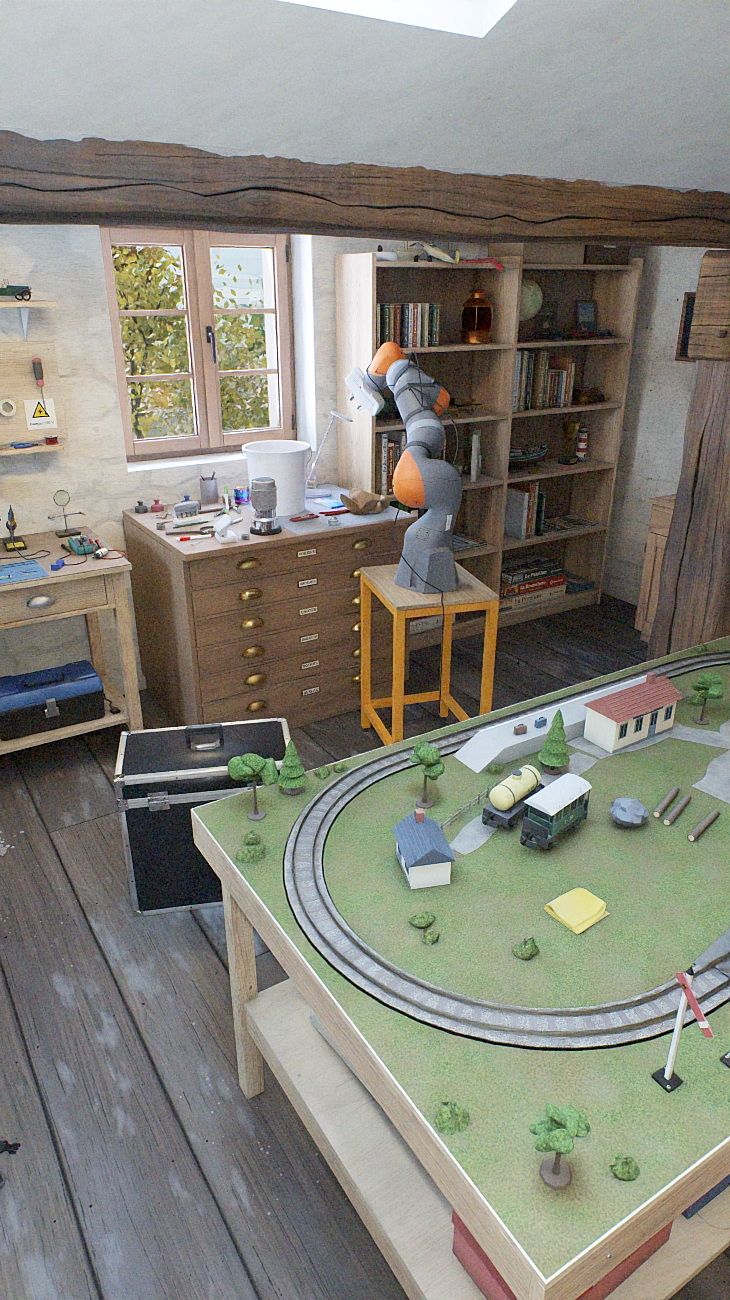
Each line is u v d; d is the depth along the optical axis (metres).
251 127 1.210
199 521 3.314
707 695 1.902
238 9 0.962
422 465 2.842
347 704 3.623
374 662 3.594
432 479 2.825
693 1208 1.375
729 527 2.291
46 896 2.549
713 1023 1.155
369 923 1.334
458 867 1.462
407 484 2.839
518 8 1.061
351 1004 1.185
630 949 1.283
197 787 2.322
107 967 2.285
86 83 1.039
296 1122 1.863
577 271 4.302
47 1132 1.841
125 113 1.117
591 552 4.818
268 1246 1.623
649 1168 0.966
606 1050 1.114
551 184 1.581
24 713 3.062
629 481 4.686
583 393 4.426
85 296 3.139
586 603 4.846
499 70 1.190
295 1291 1.551
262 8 0.968
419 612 2.853
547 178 1.572
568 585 4.752
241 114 1.172
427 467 2.835
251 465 3.324
